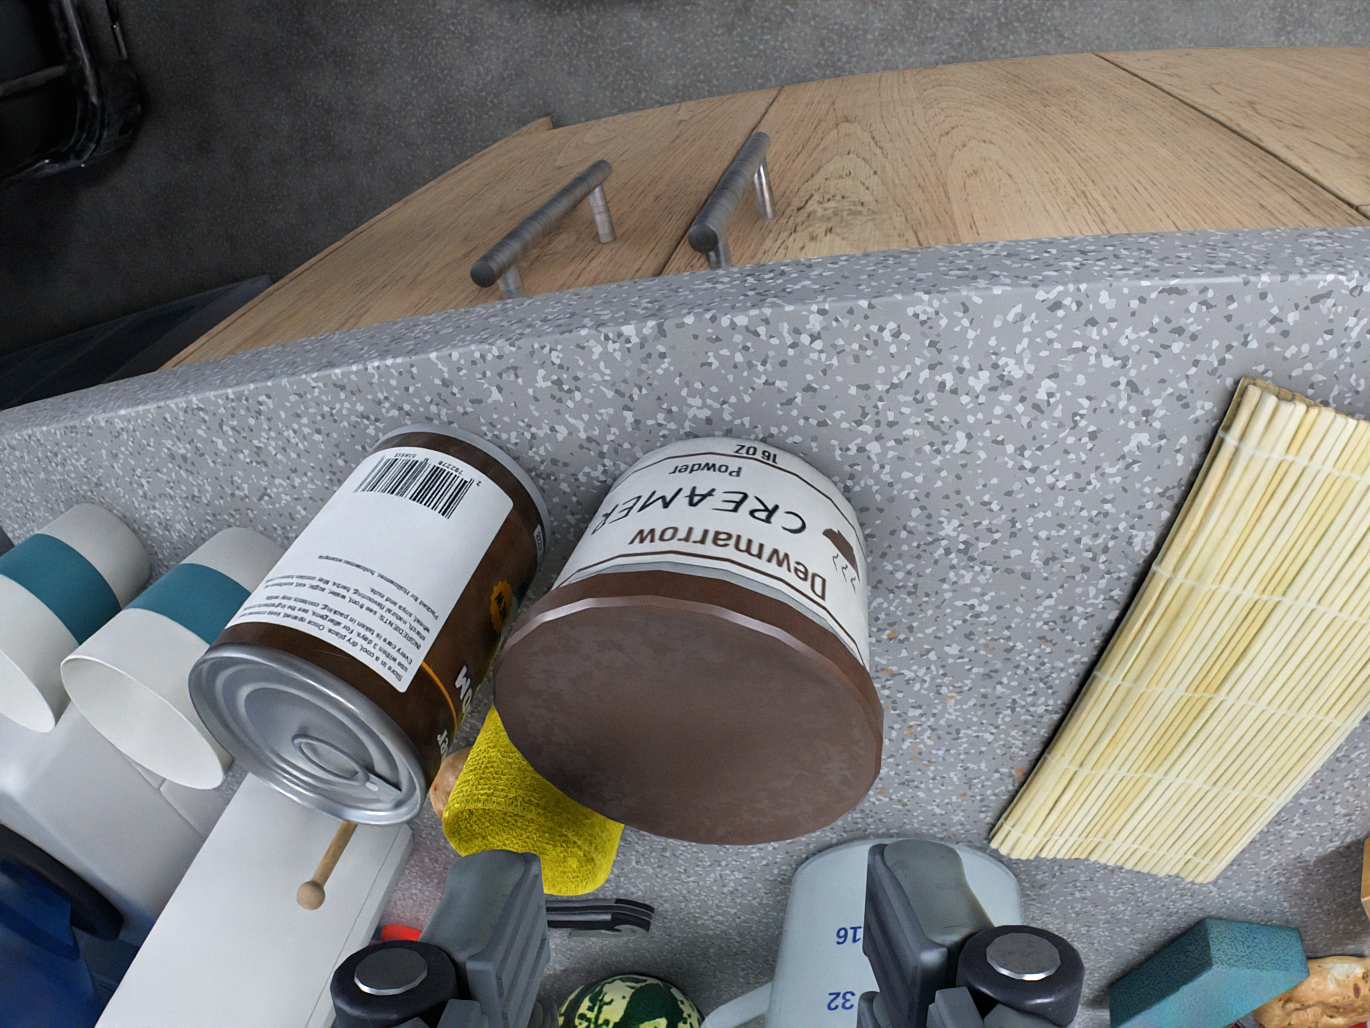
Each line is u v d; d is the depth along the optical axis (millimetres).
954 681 296
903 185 433
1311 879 336
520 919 101
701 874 428
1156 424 216
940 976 88
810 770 210
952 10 876
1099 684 272
